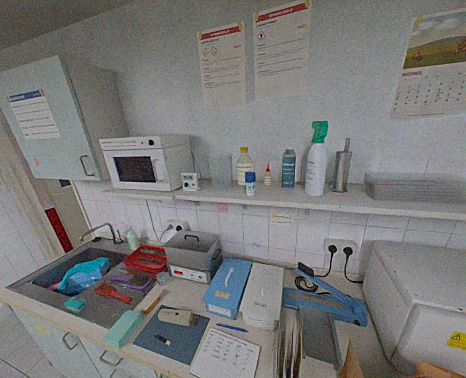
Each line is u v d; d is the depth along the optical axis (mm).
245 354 623
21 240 1825
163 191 805
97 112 859
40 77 776
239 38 700
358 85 640
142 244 1298
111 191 852
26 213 1752
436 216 490
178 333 706
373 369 572
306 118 727
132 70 885
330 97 678
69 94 760
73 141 854
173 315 741
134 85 911
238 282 822
